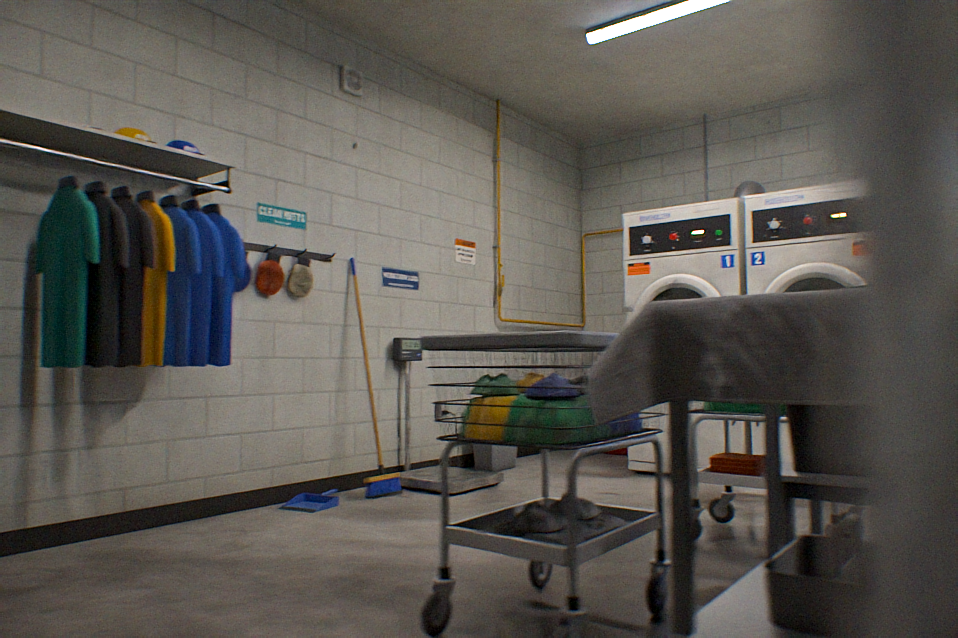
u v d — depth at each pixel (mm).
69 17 3167
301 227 4141
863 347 134
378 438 4217
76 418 3121
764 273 4436
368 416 4504
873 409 132
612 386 1413
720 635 1395
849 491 138
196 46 3657
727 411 3018
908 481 127
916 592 126
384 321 4651
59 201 2833
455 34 4562
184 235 3040
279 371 3981
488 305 5565
